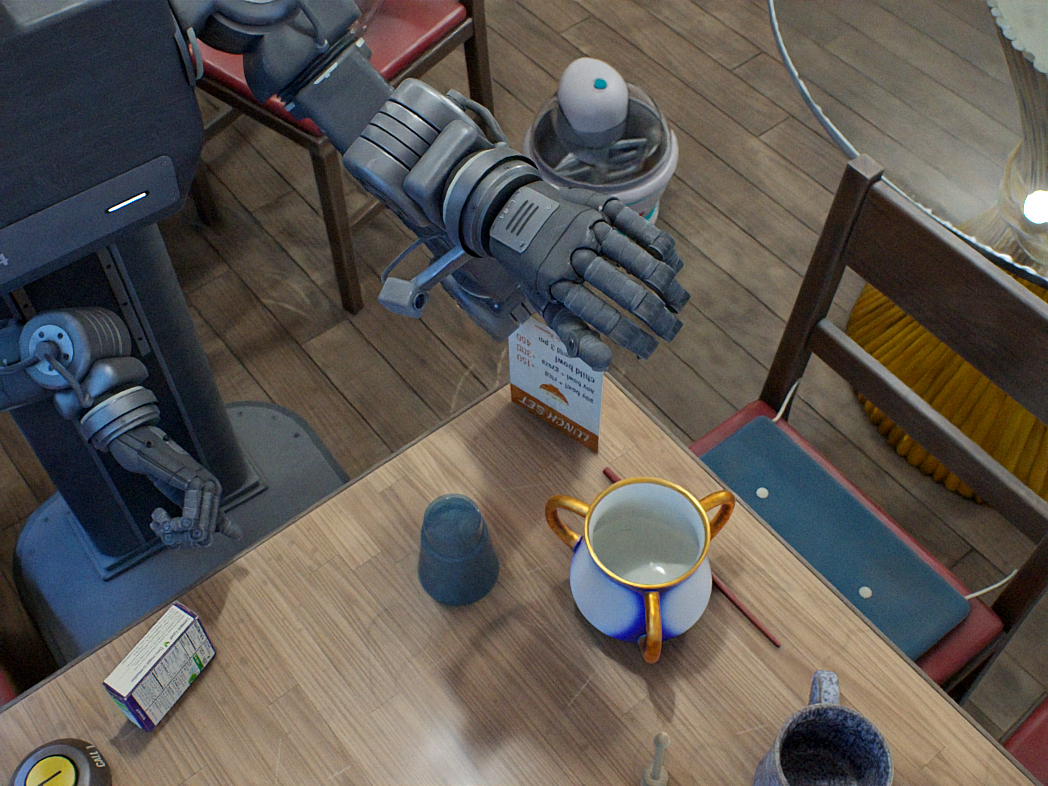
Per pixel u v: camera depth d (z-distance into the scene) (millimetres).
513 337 1112
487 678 1030
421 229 827
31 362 984
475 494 1137
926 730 999
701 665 1035
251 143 2439
